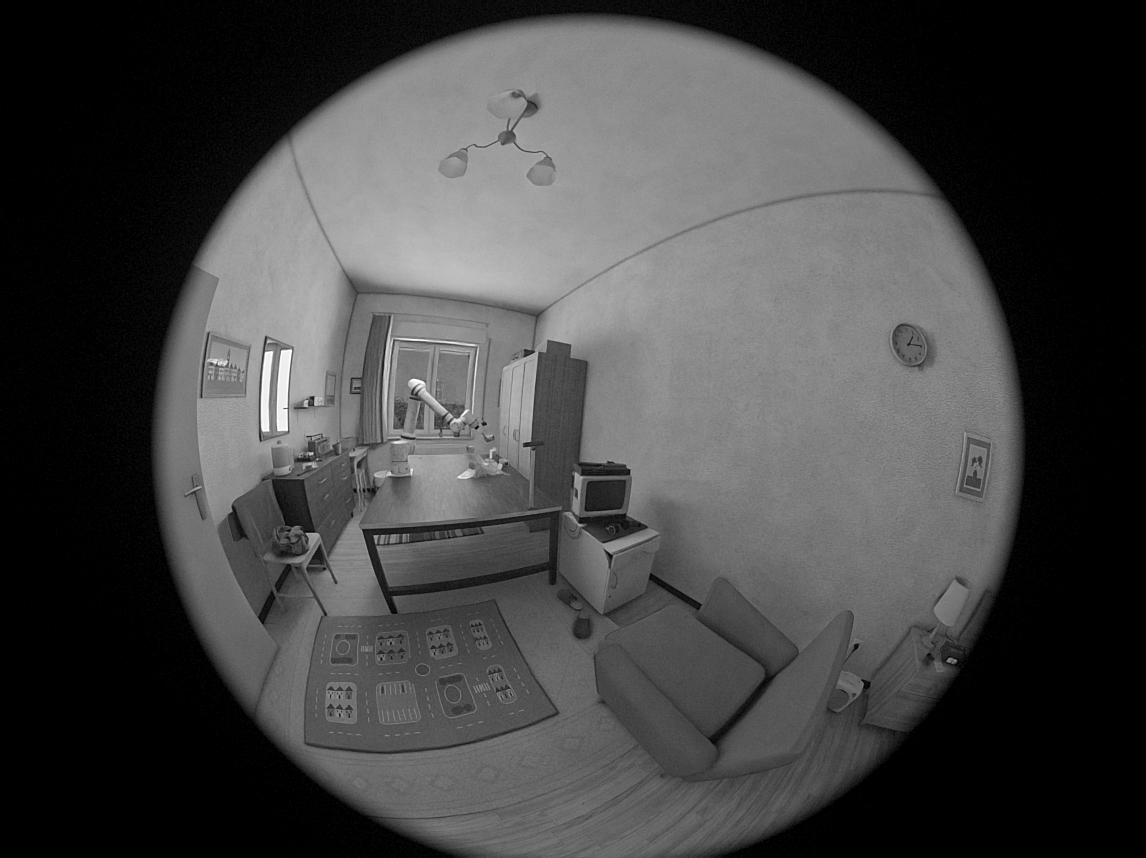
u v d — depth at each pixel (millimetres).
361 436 2451
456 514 1273
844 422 772
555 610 1420
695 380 1544
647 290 1835
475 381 3467
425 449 3092
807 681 263
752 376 1206
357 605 912
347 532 1625
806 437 957
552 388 2403
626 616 1408
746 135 339
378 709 352
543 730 552
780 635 613
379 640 753
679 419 1669
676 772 234
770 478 1132
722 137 422
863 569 595
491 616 1254
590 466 1651
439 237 1479
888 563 475
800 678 312
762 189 695
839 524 768
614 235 1637
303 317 985
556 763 382
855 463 722
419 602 1190
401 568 1466
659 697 444
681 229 1399
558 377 2420
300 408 1177
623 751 452
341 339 1963
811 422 930
